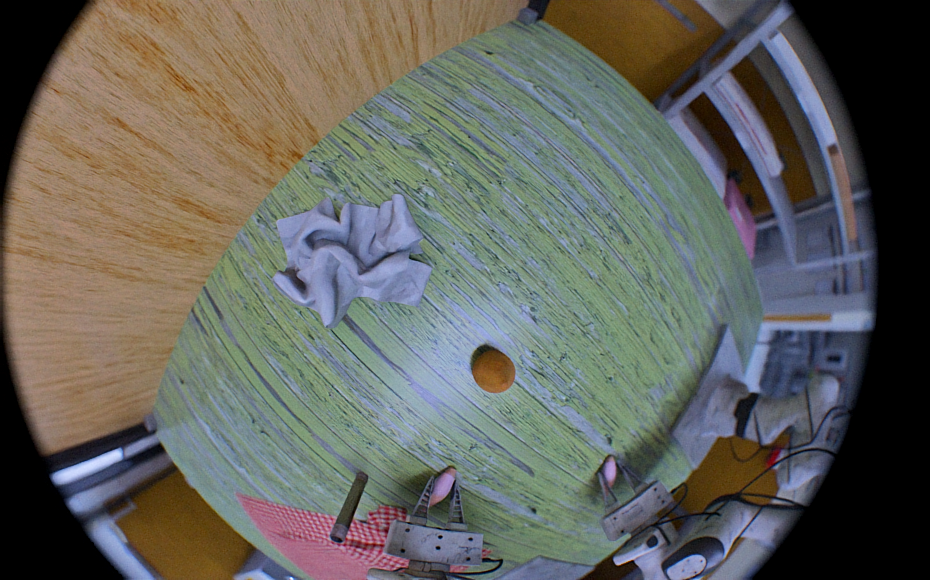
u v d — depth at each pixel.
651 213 0.377
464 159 0.380
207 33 0.098
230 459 0.316
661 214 0.377
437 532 0.213
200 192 0.241
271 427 0.331
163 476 0.483
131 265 0.175
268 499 0.307
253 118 0.240
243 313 0.352
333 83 0.302
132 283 0.186
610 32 0.658
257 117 0.244
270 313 0.353
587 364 0.348
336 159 0.380
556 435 0.335
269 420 0.332
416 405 0.341
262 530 0.289
